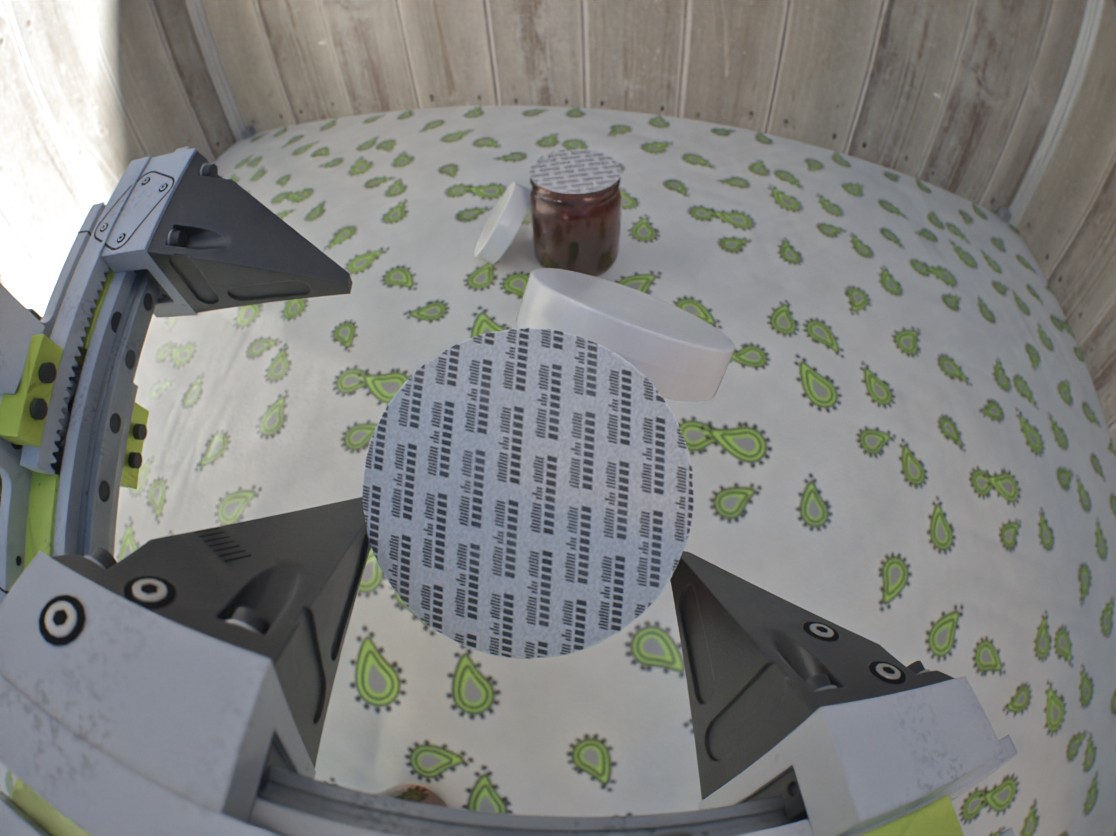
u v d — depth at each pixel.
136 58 0.374
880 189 0.486
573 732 0.229
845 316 0.371
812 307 0.377
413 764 0.219
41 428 0.076
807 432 0.316
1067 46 0.206
